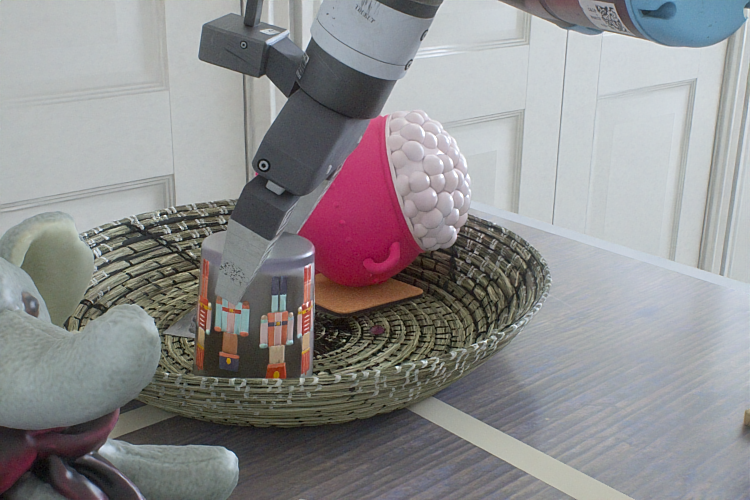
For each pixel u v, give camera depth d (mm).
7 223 1123
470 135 1583
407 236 780
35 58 1089
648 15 459
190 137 1240
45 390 358
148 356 354
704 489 577
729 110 2042
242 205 569
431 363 592
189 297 825
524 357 743
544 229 1047
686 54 1908
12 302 388
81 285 493
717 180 2089
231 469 484
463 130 1571
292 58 592
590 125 1771
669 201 2021
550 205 1757
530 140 1673
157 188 1237
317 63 571
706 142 2042
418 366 588
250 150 1302
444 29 1483
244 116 1289
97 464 410
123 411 657
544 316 817
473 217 865
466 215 813
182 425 640
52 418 364
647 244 2002
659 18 450
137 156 1199
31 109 1098
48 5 1081
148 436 627
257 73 588
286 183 569
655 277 906
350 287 832
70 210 1169
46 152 1123
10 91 1085
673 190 2023
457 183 780
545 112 1679
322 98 575
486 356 645
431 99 1496
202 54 594
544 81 1656
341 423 645
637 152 1891
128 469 468
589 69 1726
